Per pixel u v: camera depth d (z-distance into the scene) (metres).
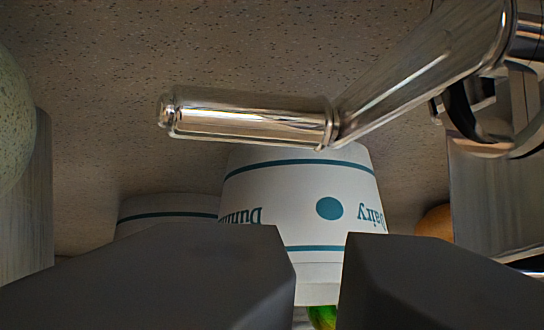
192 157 0.386
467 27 0.175
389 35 0.260
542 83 0.165
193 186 0.438
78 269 0.083
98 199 0.460
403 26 0.254
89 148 0.368
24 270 0.291
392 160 0.399
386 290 0.082
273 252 0.094
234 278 0.083
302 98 0.232
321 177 0.350
